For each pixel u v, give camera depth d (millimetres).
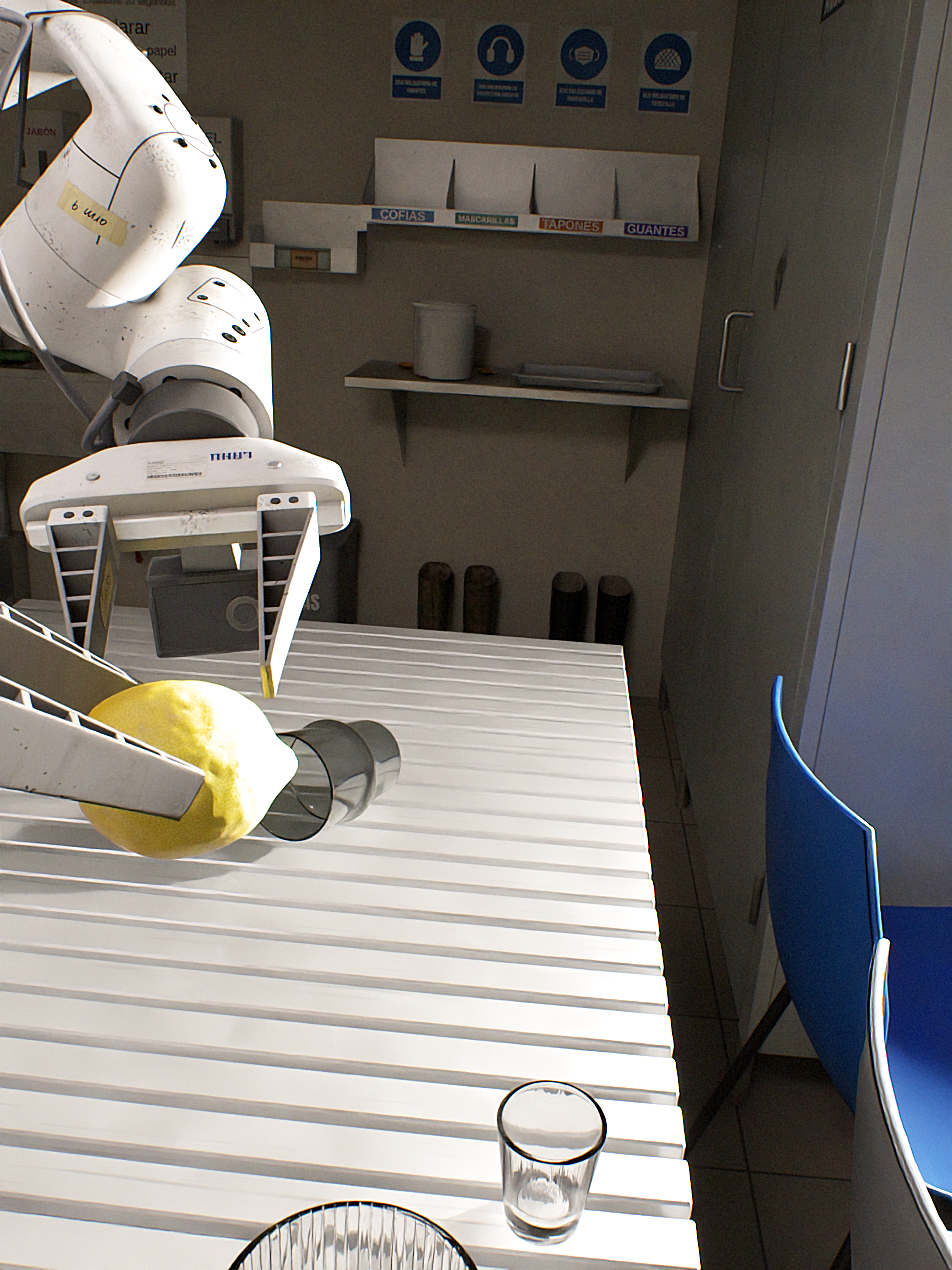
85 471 473
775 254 1846
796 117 1749
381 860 795
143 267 537
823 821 950
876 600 1354
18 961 664
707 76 2574
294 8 2589
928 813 1452
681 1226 511
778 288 1799
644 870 801
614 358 2823
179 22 2615
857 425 1281
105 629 430
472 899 755
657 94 2594
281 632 414
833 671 1391
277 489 474
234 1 2593
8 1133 542
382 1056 607
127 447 489
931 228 1199
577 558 3020
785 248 1765
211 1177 523
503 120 2643
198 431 496
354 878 776
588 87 2600
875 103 1288
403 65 2614
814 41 1651
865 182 1310
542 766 948
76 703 375
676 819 2494
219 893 746
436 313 2496
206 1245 487
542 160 2665
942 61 1140
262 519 457
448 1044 619
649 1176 538
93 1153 542
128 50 529
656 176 2658
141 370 513
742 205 2238
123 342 562
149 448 488
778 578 1636
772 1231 1458
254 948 691
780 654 1583
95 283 533
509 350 2836
